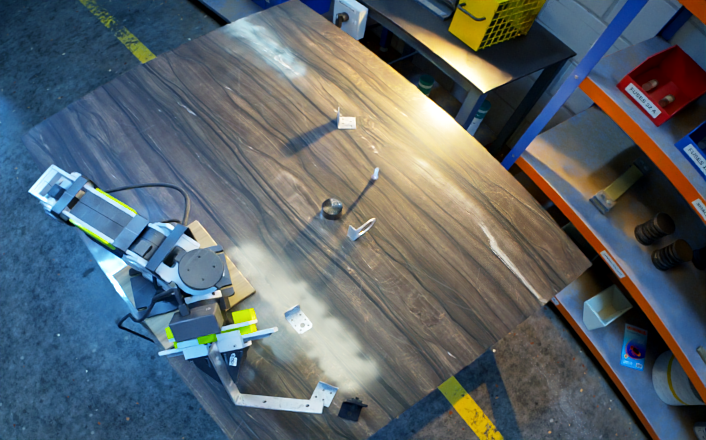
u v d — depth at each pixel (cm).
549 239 95.8
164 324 87.6
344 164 96.4
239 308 89.8
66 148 94.6
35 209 168.1
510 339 167.6
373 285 91.9
